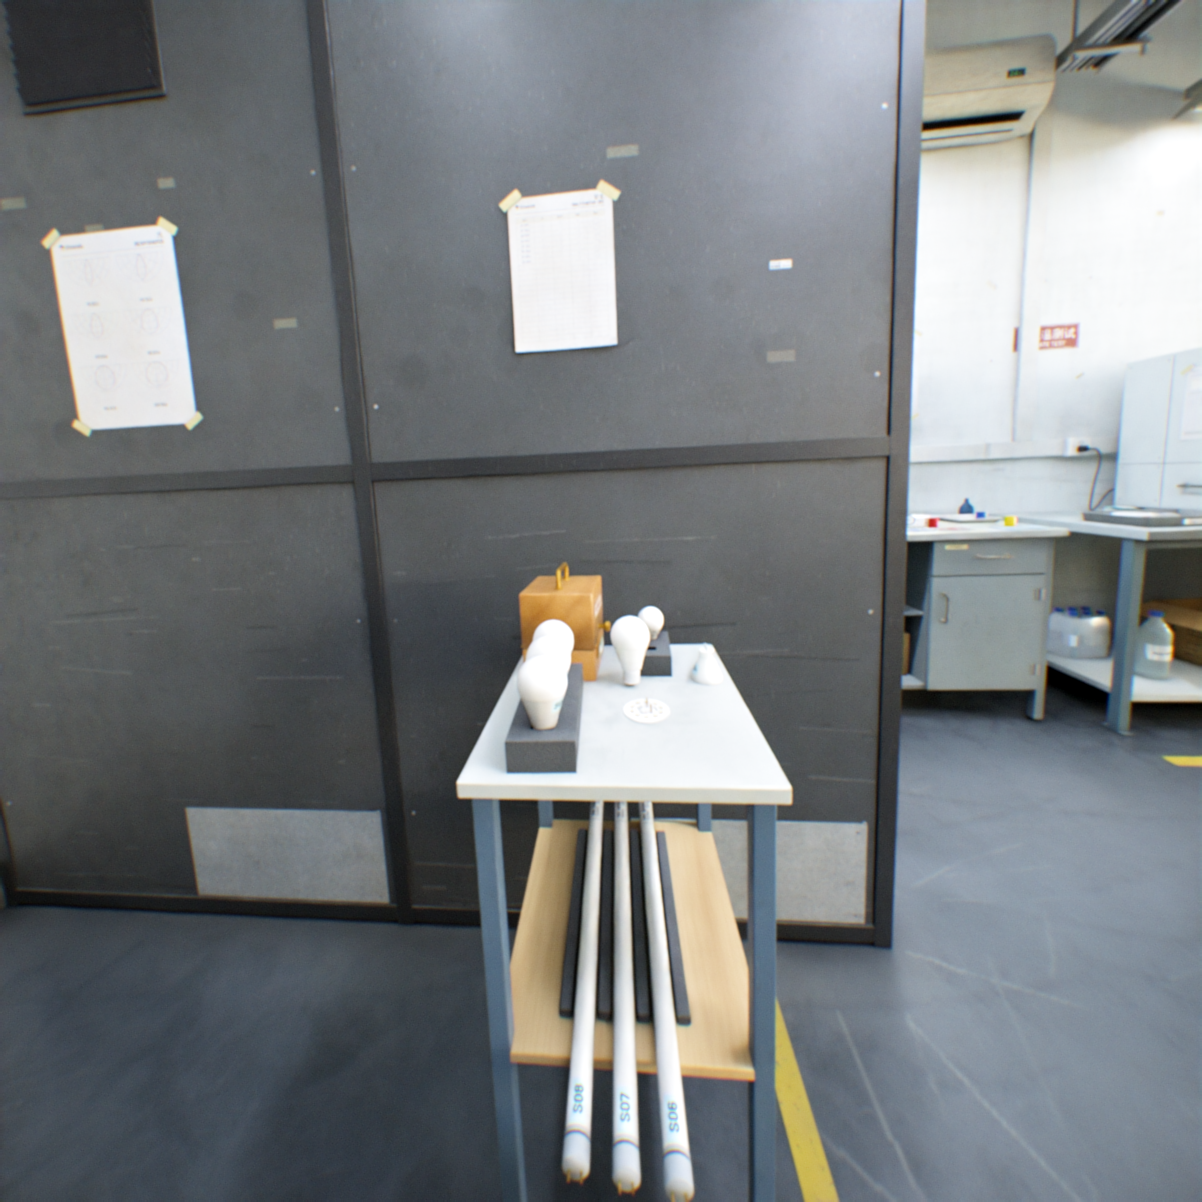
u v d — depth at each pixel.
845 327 0.906
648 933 0.682
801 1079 0.827
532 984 0.636
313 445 1.033
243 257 0.998
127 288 1.027
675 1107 0.487
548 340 0.959
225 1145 0.779
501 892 0.546
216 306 1.016
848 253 0.891
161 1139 0.790
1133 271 2.217
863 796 1.014
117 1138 0.794
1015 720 1.920
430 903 1.145
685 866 0.814
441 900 1.142
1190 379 1.942
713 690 0.697
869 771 1.006
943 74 1.997
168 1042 0.929
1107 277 2.230
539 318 0.955
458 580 1.040
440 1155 0.756
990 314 2.294
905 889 1.186
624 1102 0.492
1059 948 1.027
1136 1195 0.682
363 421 1.011
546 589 0.771
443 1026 0.935
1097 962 0.995
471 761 0.549
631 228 0.921
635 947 0.666
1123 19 2.104
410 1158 0.754
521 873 1.113
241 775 1.151
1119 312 2.242
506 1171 0.582
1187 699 1.774
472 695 1.070
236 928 1.166
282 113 0.955
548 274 0.942
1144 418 2.116
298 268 0.990
